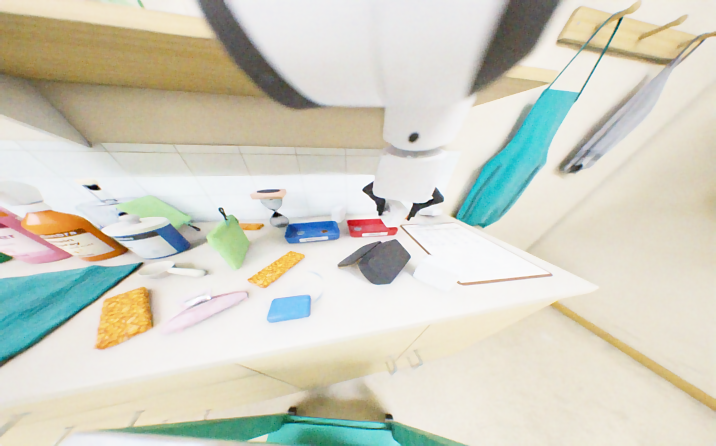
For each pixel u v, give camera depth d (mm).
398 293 284
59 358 188
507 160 563
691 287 648
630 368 760
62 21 167
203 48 207
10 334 208
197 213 536
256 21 75
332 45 75
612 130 557
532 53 75
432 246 427
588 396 668
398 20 62
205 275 318
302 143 462
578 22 386
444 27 61
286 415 497
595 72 478
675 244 667
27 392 161
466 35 61
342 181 555
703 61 514
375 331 225
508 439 563
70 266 337
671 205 665
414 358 566
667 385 705
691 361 667
